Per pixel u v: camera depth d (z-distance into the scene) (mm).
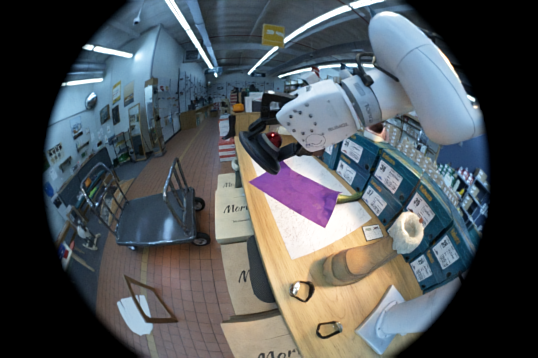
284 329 122
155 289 399
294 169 607
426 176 185
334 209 401
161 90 2110
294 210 399
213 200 1467
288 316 132
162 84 2153
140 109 1769
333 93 112
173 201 1005
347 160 512
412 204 189
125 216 664
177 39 1549
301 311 141
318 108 134
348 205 414
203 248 939
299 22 1527
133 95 1386
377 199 353
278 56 5592
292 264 252
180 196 1074
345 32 1302
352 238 296
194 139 3333
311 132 167
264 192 465
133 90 1294
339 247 279
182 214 903
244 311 227
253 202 425
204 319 351
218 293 606
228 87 9966
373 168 384
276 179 533
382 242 166
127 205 786
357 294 141
